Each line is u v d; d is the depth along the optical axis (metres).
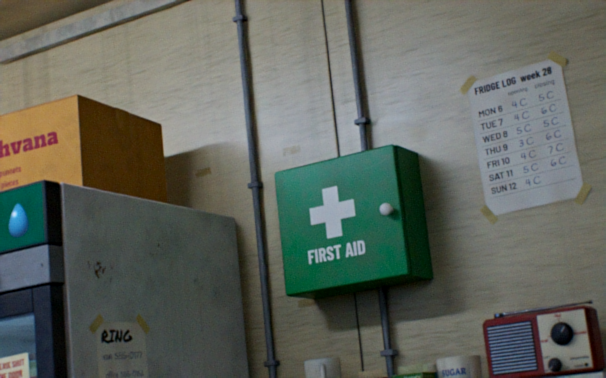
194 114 2.760
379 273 2.298
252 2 2.714
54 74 3.028
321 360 2.343
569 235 2.227
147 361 2.234
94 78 2.950
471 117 2.371
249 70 2.691
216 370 2.430
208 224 2.514
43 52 3.061
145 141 2.566
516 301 2.266
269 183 2.617
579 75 2.262
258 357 2.567
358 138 2.508
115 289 2.192
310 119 2.582
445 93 2.412
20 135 2.419
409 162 2.376
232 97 2.707
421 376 2.213
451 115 2.397
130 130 2.519
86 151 2.355
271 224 2.598
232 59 2.722
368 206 2.333
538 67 2.308
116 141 2.462
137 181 2.506
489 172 2.333
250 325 2.590
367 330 2.431
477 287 2.313
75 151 2.343
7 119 2.443
